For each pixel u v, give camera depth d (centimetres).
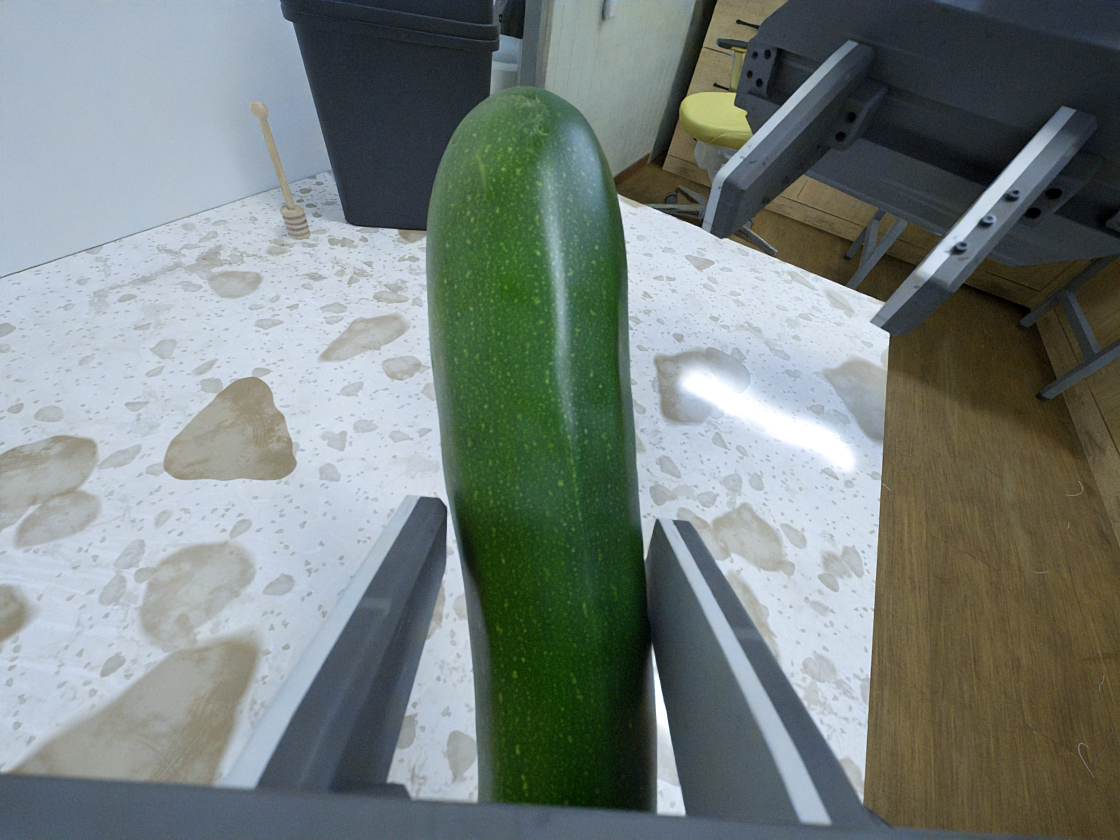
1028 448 148.2
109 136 33.9
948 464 137.5
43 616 19.8
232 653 19.9
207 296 34.6
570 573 7.8
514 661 7.7
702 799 6.2
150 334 31.2
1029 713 92.6
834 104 12.4
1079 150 10.9
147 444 25.8
